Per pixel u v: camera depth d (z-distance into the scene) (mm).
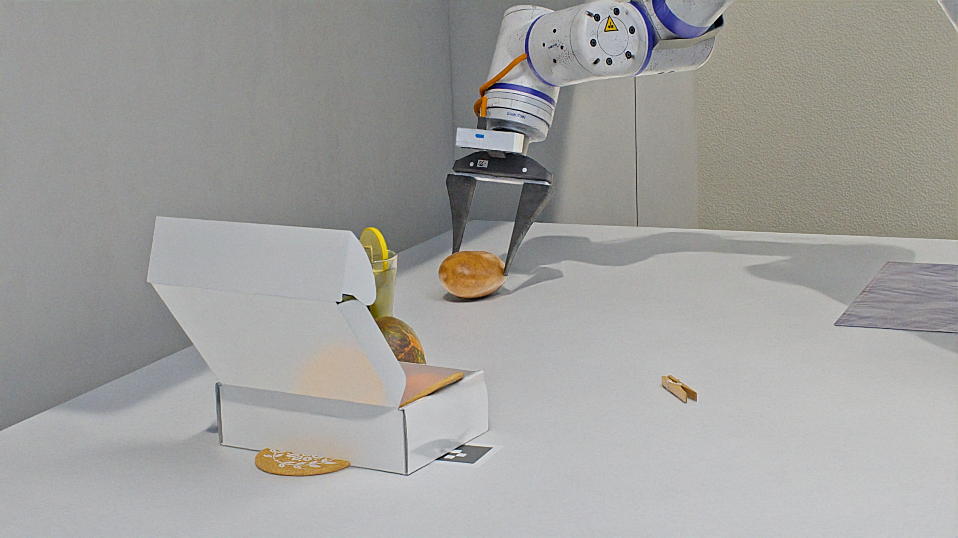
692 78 2859
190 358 1964
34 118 1918
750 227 2841
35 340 1939
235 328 1513
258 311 1472
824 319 2039
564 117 2964
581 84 2939
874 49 2700
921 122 2695
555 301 2187
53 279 1965
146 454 1608
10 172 1882
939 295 2139
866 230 2766
